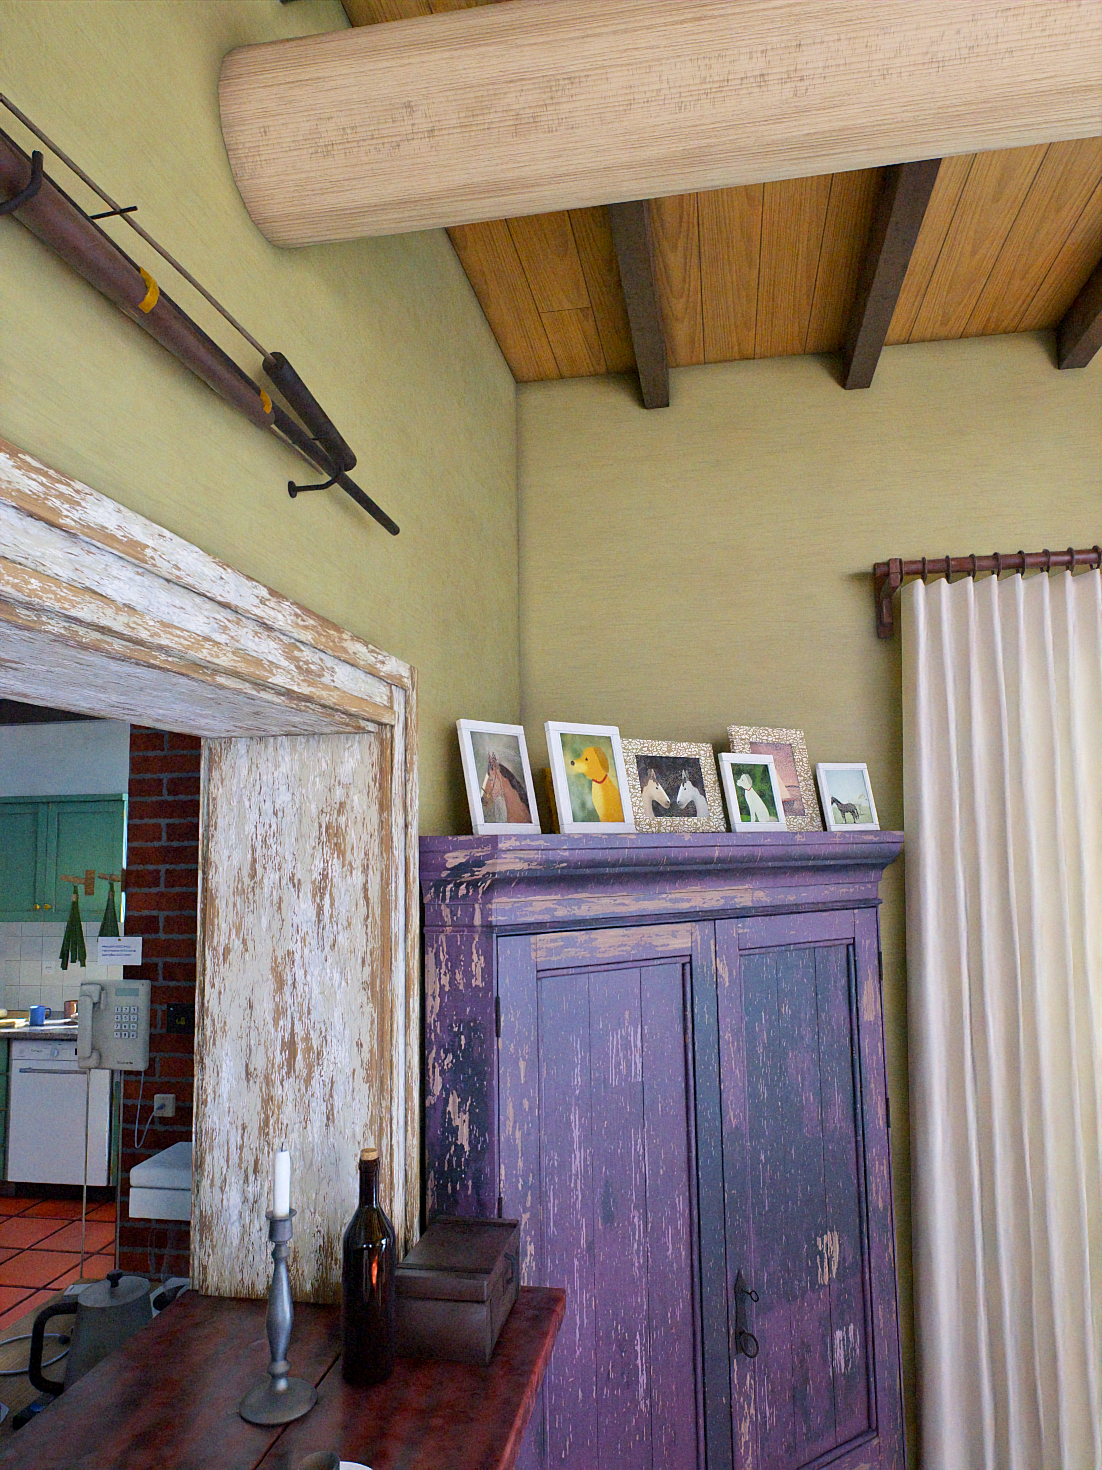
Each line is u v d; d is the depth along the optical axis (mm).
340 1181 1569
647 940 1990
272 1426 1228
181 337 966
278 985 1621
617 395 2859
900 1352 2307
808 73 1079
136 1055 2572
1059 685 2390
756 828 2252
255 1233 1586
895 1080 2534
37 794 6113
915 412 2697
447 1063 1774
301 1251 1569
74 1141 5184
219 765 1681
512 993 1795
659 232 2206
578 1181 1855
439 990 1790
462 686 2194
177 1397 1297
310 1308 1541
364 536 1614
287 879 1637
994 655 2377
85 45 925
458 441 2232
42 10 866
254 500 1233
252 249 1251
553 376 2878
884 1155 2343
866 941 2380
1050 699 2347
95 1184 5138
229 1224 1595
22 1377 1806
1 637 862
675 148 1147
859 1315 2260
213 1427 1228
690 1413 1954
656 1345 1922
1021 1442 2314
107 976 5891
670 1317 1948
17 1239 4712
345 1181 1568
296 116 1164
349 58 1150
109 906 2980
